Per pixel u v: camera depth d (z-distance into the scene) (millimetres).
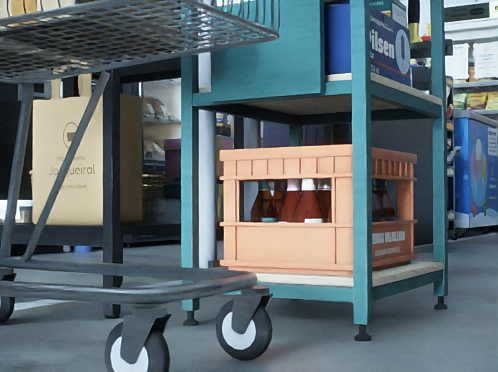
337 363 1217
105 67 1476
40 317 1724
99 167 1789
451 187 5115
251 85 1514
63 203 1847
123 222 1787
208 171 1751
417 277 1660
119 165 1731
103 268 1436
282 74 1479
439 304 1827
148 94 5187
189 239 1608
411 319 1668
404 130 4307
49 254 3909
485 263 3170
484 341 1389
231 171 1638
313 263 1533
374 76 1459
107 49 1320
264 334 1220
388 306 1884
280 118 1946
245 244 1618
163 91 5124
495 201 6065
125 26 1145
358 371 1156
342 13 1486
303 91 1456
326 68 1501
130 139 1818
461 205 5432
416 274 1649
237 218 1629
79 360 1247
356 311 1417
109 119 1715
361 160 1417
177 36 1221
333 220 1511
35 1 1124
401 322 1628
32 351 1322
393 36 1614
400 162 1716
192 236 1607
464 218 5420
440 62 1829
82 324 1625
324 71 1454
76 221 1822
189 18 1108
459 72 6868
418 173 4501
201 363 1225
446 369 1160
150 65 2198
